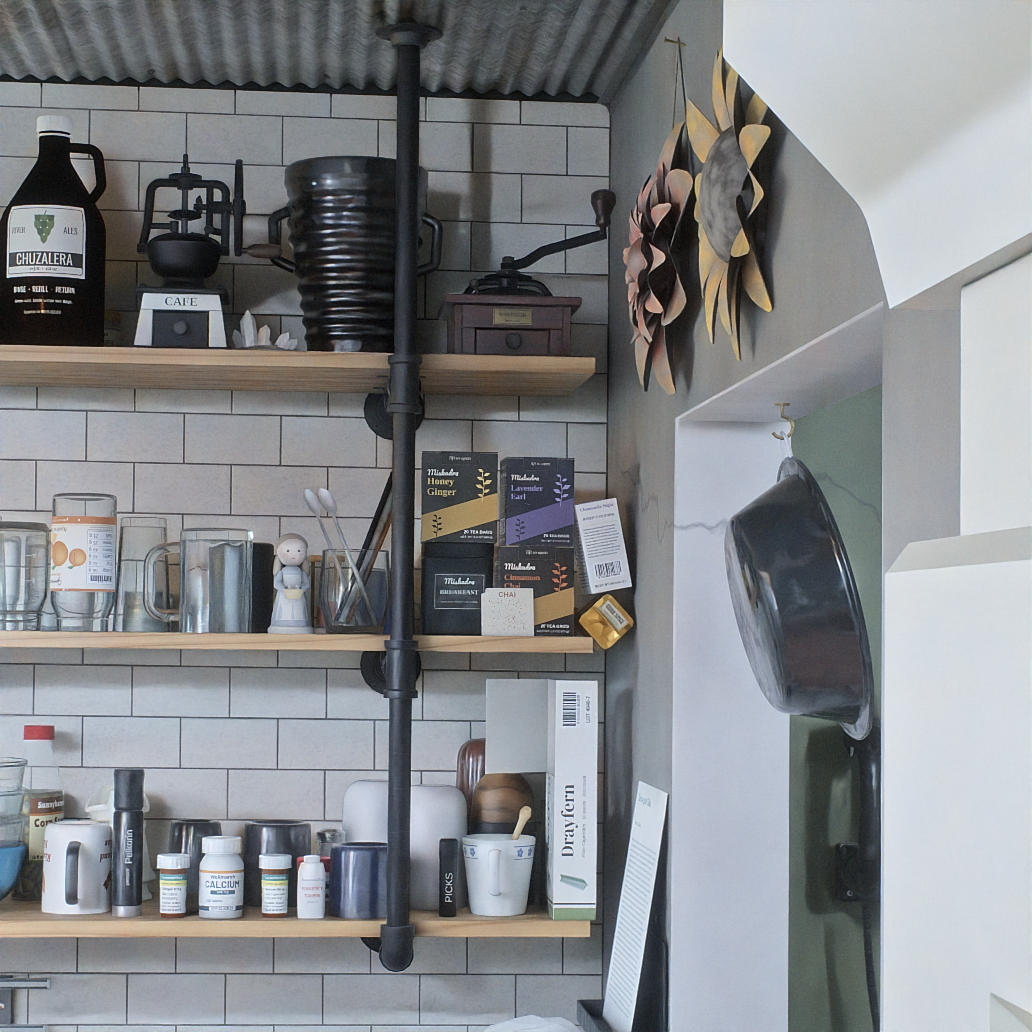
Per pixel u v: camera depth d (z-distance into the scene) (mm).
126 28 2772
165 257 2794
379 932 2732
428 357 2768
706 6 2367
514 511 2790
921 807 274
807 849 3085
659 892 2589
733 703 2518
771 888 2512
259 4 2658
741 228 2033
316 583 3044
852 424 3116
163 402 3037
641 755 2741
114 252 3040
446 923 2740
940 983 265
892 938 286
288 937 3020
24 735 2930
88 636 2718
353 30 2794
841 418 3115
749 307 2112
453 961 3037
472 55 2888
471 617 2775
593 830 2765
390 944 2695
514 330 2868
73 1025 2991
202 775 3019
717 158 2063
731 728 2516
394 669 2711
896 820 285
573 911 2758
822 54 322
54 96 3042
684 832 2506
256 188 3061
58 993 2990
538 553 2787
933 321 1491
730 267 2047
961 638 258
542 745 2851
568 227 3095
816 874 3084
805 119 348
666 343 2408
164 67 2966
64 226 2766
